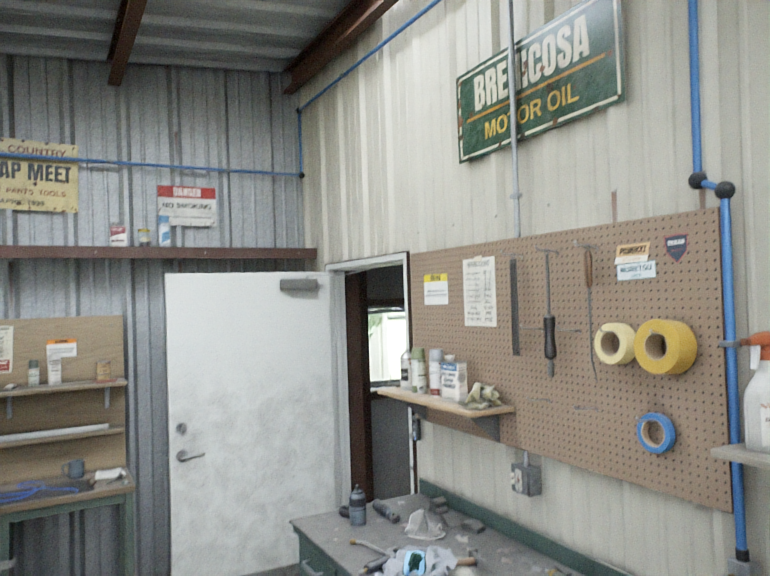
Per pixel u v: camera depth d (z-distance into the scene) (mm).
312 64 3916
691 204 1823
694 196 1814
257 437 3853
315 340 4032
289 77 4467
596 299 2051
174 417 3647
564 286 2176
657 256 1845
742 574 1640
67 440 3693
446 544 2433
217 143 4213
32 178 3680
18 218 3673
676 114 1860
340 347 4149
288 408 3942
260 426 3863
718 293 1684
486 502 2709
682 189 1847
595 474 2165
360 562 2294
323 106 4178
